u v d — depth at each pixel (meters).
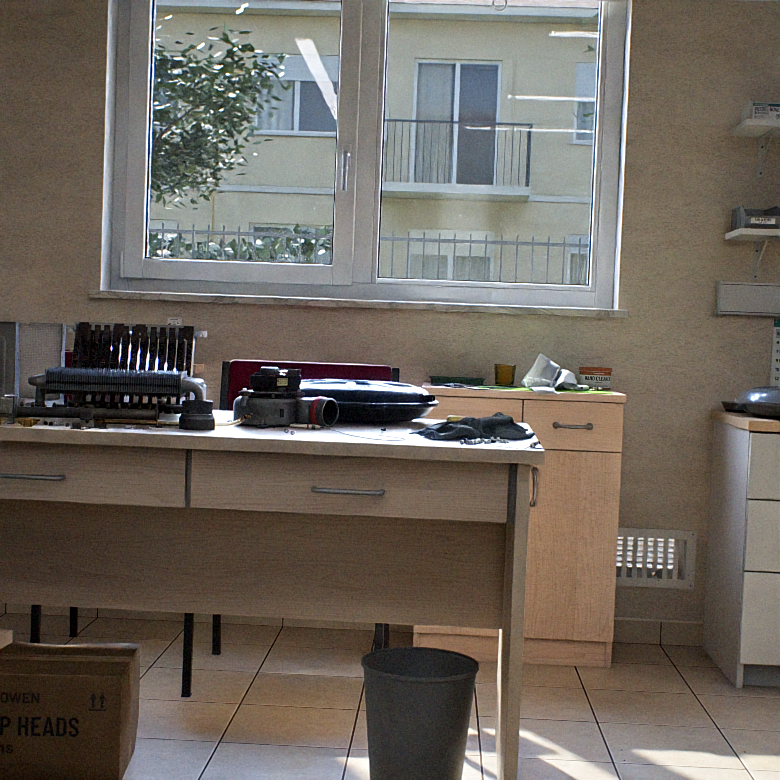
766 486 3.477
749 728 3.159
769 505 3.479
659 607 3.997
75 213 4.024
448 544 2.825
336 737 2.966
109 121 4.058
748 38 3.908
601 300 4.077
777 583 3.488
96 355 2.776
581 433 3.641
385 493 2.368
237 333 4.018
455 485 2.358
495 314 3.979
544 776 2.757
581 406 3.637
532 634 3.673
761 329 3.945
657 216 3.944
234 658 3.636
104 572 2.881
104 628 3.932
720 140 3.925
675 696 3.420
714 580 3.848
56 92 4.010
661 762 2.879
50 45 4.004
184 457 2.390
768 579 3.488
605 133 4.053
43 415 2.455
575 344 3.972
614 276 4.068
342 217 4.082
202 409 2.459
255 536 2.854
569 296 4.081
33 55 4.008
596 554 3.654
